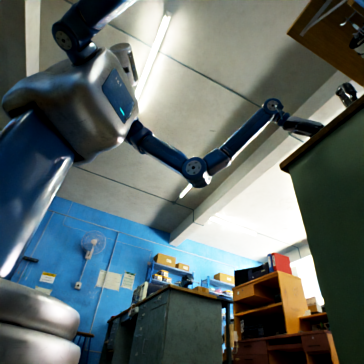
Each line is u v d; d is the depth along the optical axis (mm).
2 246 710
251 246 5700
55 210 4686
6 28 2241
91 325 3902
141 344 2289
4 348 366
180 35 2402
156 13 2276
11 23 2204
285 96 2785
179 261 5282
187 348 1960
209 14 2242
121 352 3147
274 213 4586
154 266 4848
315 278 6077
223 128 3212
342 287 577
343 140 726
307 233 725
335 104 2506
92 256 4522
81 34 884
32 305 439
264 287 3517
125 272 4631
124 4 803
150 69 2696
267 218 4737
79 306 3985
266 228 5024
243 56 2496
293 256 5564
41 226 4410
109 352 3424
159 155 1125
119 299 4319
